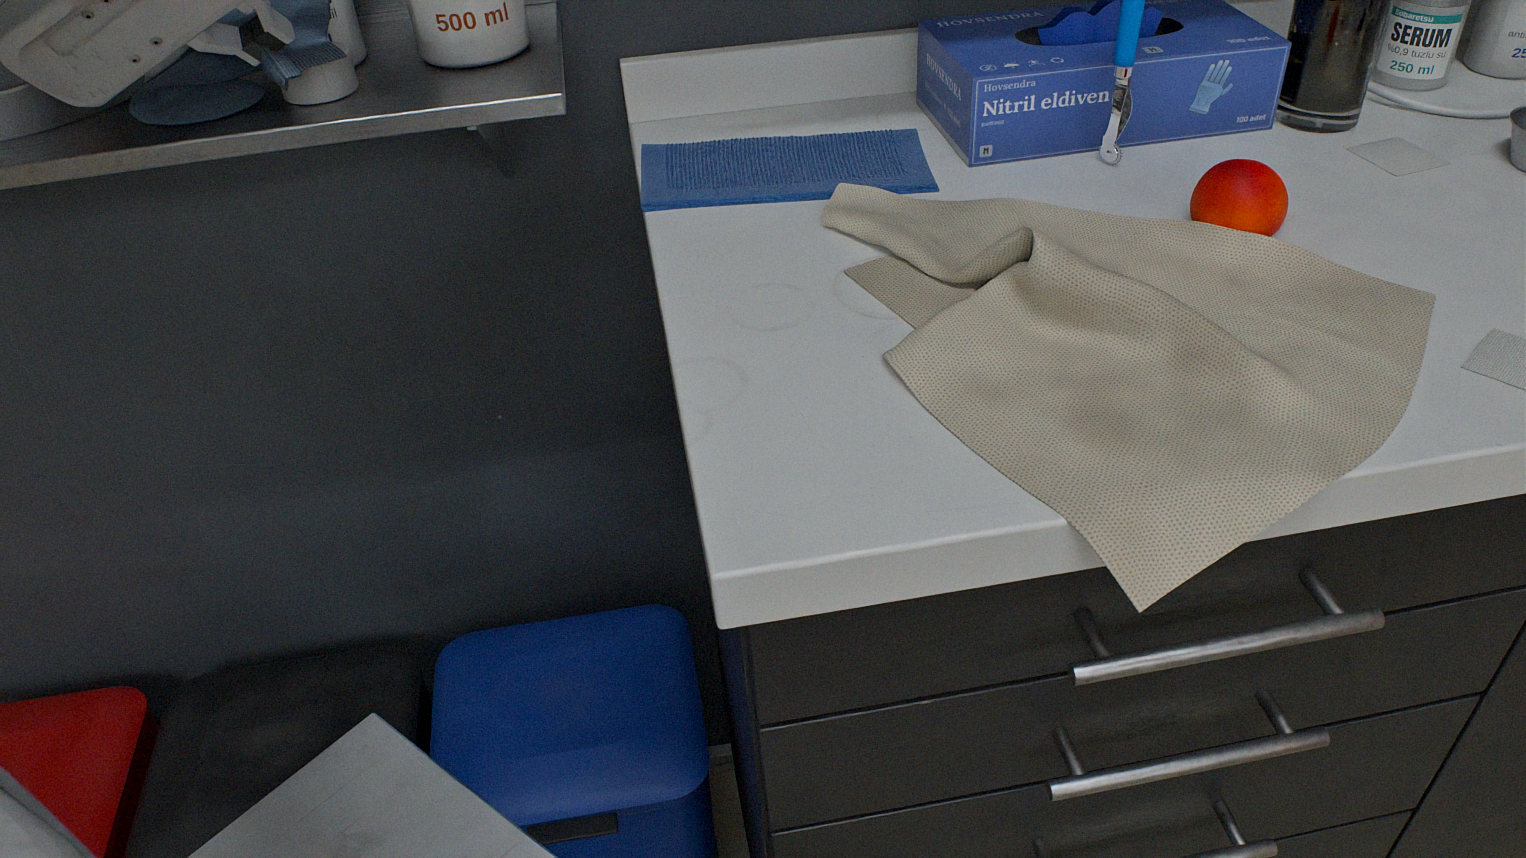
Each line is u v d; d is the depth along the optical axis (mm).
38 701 1099
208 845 592
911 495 531
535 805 994
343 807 608
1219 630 627
